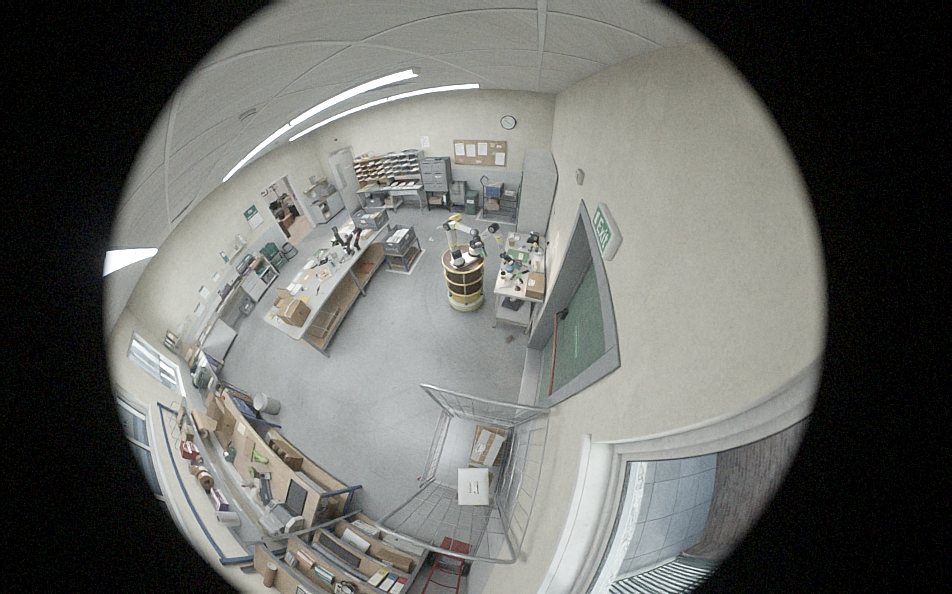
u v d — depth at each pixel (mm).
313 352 2950
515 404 895
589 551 291
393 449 2123
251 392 2432
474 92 2852
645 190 446
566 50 393
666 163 312
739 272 140
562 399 928
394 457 2062
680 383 259
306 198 4908
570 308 1847
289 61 178
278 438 1867
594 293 1307
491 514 1542
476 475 1171
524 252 2765
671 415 254
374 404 2470
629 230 570
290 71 244
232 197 2556
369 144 4246
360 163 4482
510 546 583
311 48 174
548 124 3046
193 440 593
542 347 2715
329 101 959
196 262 2048
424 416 2377
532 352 2807
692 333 256
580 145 1201
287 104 593
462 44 464
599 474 466
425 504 1715
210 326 2420
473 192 4694
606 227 691
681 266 308
